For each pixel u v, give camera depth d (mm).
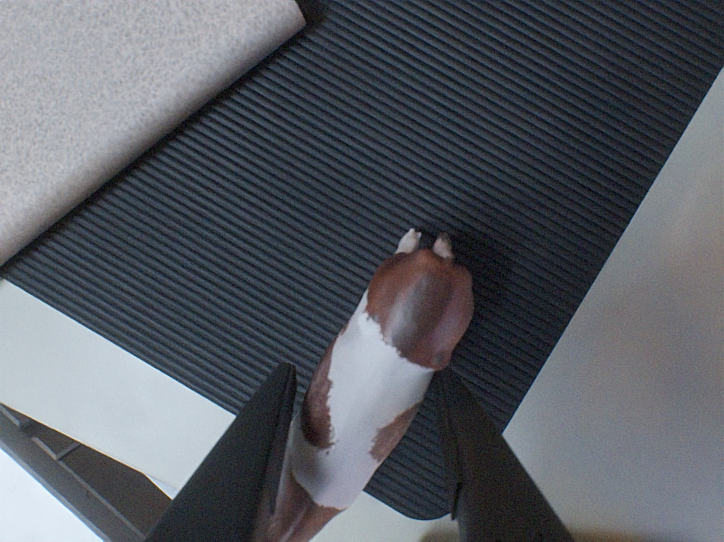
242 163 199
